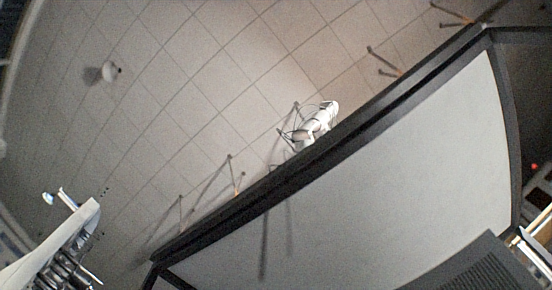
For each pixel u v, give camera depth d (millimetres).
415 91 531
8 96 2685
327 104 1252
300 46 2524
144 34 2454
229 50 2556
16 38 2119
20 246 4088
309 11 2354
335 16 2364
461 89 552
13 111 2856
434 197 711
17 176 3542
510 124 550
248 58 2593
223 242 804
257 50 2554
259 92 2756
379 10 2297
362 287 929
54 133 3036
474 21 1721
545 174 1787
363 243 797
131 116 2901
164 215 3607
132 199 3506
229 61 2609
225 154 3101
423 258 854
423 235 790
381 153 644
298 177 635
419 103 538
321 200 714
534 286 211
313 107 2815
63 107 2840
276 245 802
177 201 3465
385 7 2275
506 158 642
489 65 512
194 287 954
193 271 895
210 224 741
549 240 839
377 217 744
